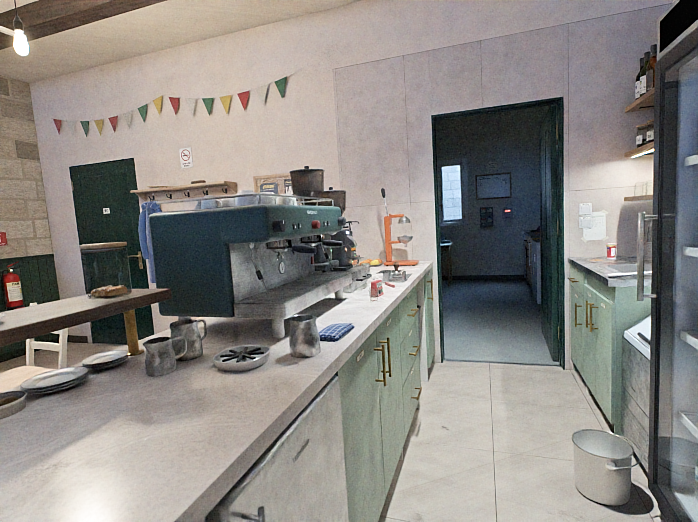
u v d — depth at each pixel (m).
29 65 4.132
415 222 3.379
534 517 1.663
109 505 0.577
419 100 3.251
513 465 2.008
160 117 4.076
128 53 3.999
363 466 1.394
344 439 1.217
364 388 1.429
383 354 1.545
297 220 1.496
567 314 3.091
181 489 0.603
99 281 4.621
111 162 4.366
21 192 4.488
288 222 1.426
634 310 2.038
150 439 0.754
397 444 1.922
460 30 3.092
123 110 4.214
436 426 2.424
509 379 3.027
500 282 7.100
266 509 0.757
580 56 2.864
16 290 4.258
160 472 0.648
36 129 4.647
